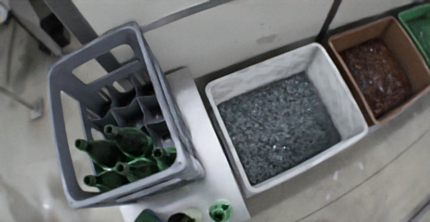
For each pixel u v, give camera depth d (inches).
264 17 35.01
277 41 43.30
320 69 44.07
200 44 35.40
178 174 19.14
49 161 64.28
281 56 41.15
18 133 68.50
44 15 88.37
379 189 54.79
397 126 60.54
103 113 34.79
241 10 31.65
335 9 39.70
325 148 43.44
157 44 31.47
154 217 28.50
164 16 27.29
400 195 53.03
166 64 36.59
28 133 68.21
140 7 24.46
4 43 86.38
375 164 57.51
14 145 66.93
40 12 89.73
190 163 20.20
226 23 33.14
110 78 29.70
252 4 31.26
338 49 47.39
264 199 57.54
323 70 43.14
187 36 32.52
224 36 35.86
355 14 44.29
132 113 32.70
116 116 30.06
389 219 51.02
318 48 41.81
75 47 78.89
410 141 58.32
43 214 57.98
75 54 22.95
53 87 22.54
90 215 58.02
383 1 42.91
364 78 43.35
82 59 24.17
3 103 73.79
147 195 27.58
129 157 28.35
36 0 94.10
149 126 29.23
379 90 42.04
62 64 23.12
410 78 44.50
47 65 77.51
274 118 43.59
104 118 30.41
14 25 89.91
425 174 53.76
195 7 27.91
